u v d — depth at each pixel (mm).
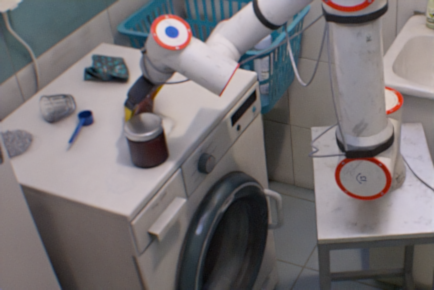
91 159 1532
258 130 1926
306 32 2316
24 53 1740
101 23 2016
